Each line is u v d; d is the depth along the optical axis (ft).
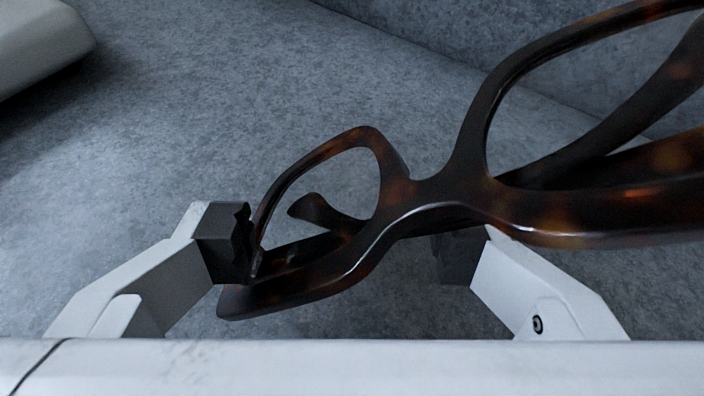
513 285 0.254
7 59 0.615
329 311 0.503
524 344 0.170
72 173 0.608
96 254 0.529
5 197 0.574
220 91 0.745
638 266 0.573
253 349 0.165
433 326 0.500
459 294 0.528
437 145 0.696
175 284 0.260
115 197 0.586
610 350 0.166
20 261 0.516
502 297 0.268
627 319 0.522
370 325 0.495
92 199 0.581
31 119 0.670
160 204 0.584
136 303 0.212
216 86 0.753
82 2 0.900
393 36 0.898
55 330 0.197
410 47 0.876
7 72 0.623
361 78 0.797
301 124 0.706
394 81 0.798
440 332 0.496
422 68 0.831
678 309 0.536
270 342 0.170
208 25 0.876
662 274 0.567
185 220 0.280
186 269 0.265
